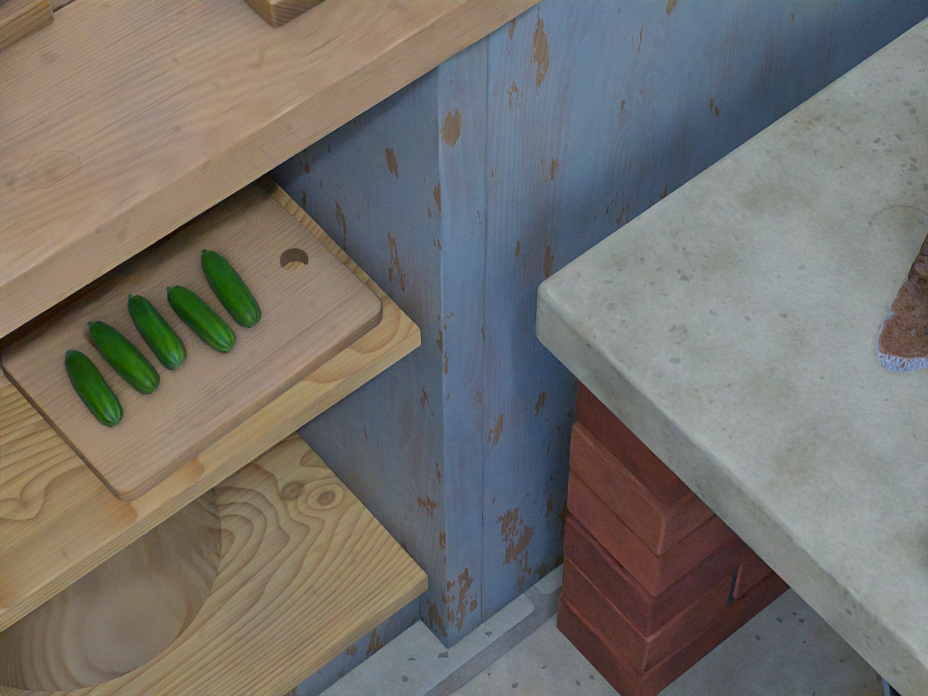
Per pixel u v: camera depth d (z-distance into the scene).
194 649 1.821
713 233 1.513
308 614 1.840
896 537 1.373
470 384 1.616
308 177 1.581
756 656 1.935
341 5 1.213
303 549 1.876
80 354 1.510
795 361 1.451
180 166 1.146
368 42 1.197
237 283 1.541
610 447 1.639
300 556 1.872
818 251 1.504
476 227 1.466
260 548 1.876
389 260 1.540
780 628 1.951
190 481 1.487
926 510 1.384
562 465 1.836
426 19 1.207
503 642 1.945
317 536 1.883
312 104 1.180
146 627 1.763
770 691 1.915
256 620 1.836
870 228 1.515
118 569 1.671
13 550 1.456
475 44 1.316
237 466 1.512
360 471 1.859
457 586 1.854
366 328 1.552
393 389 1.680
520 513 1.842
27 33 1.194
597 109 1.472
